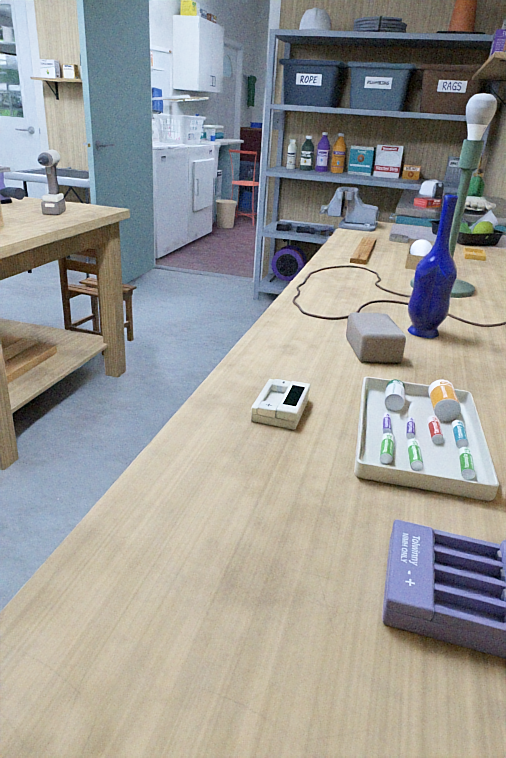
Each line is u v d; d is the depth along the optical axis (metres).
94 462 2.133
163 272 4.595
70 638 0.412
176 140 5.246
